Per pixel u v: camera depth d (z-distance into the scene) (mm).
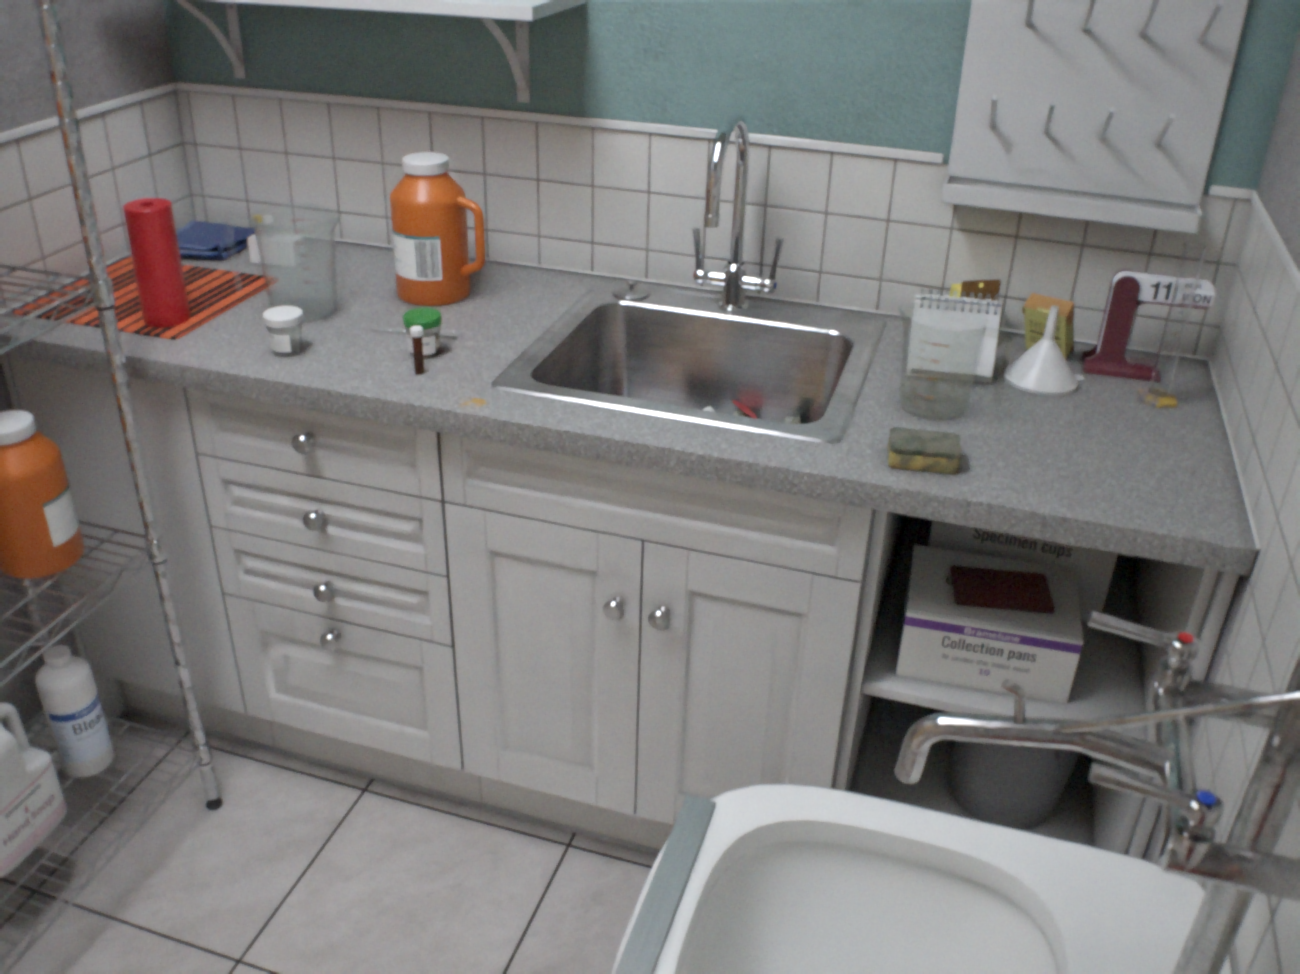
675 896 1270
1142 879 1310
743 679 1821
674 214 2109
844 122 1942
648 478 1697
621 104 2043
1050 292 1969
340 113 2215
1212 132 1764
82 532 2134
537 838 2185
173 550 2080
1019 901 1319
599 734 1970
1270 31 1686
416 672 2045
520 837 2186
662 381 2131
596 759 2002
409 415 1725
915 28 1838
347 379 1781
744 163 1943
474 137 2156
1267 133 1751
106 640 2263
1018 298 1991
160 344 1881
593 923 2018
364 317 2001
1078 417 1736
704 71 1972
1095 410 1759
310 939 1968
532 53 2047
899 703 2293
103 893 2033
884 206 1987
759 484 1599
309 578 2008
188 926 1980
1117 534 1473
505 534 1828
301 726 2201
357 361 1840
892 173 1956
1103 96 1788
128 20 2139
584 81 2043
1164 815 925
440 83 2126
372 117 2199
